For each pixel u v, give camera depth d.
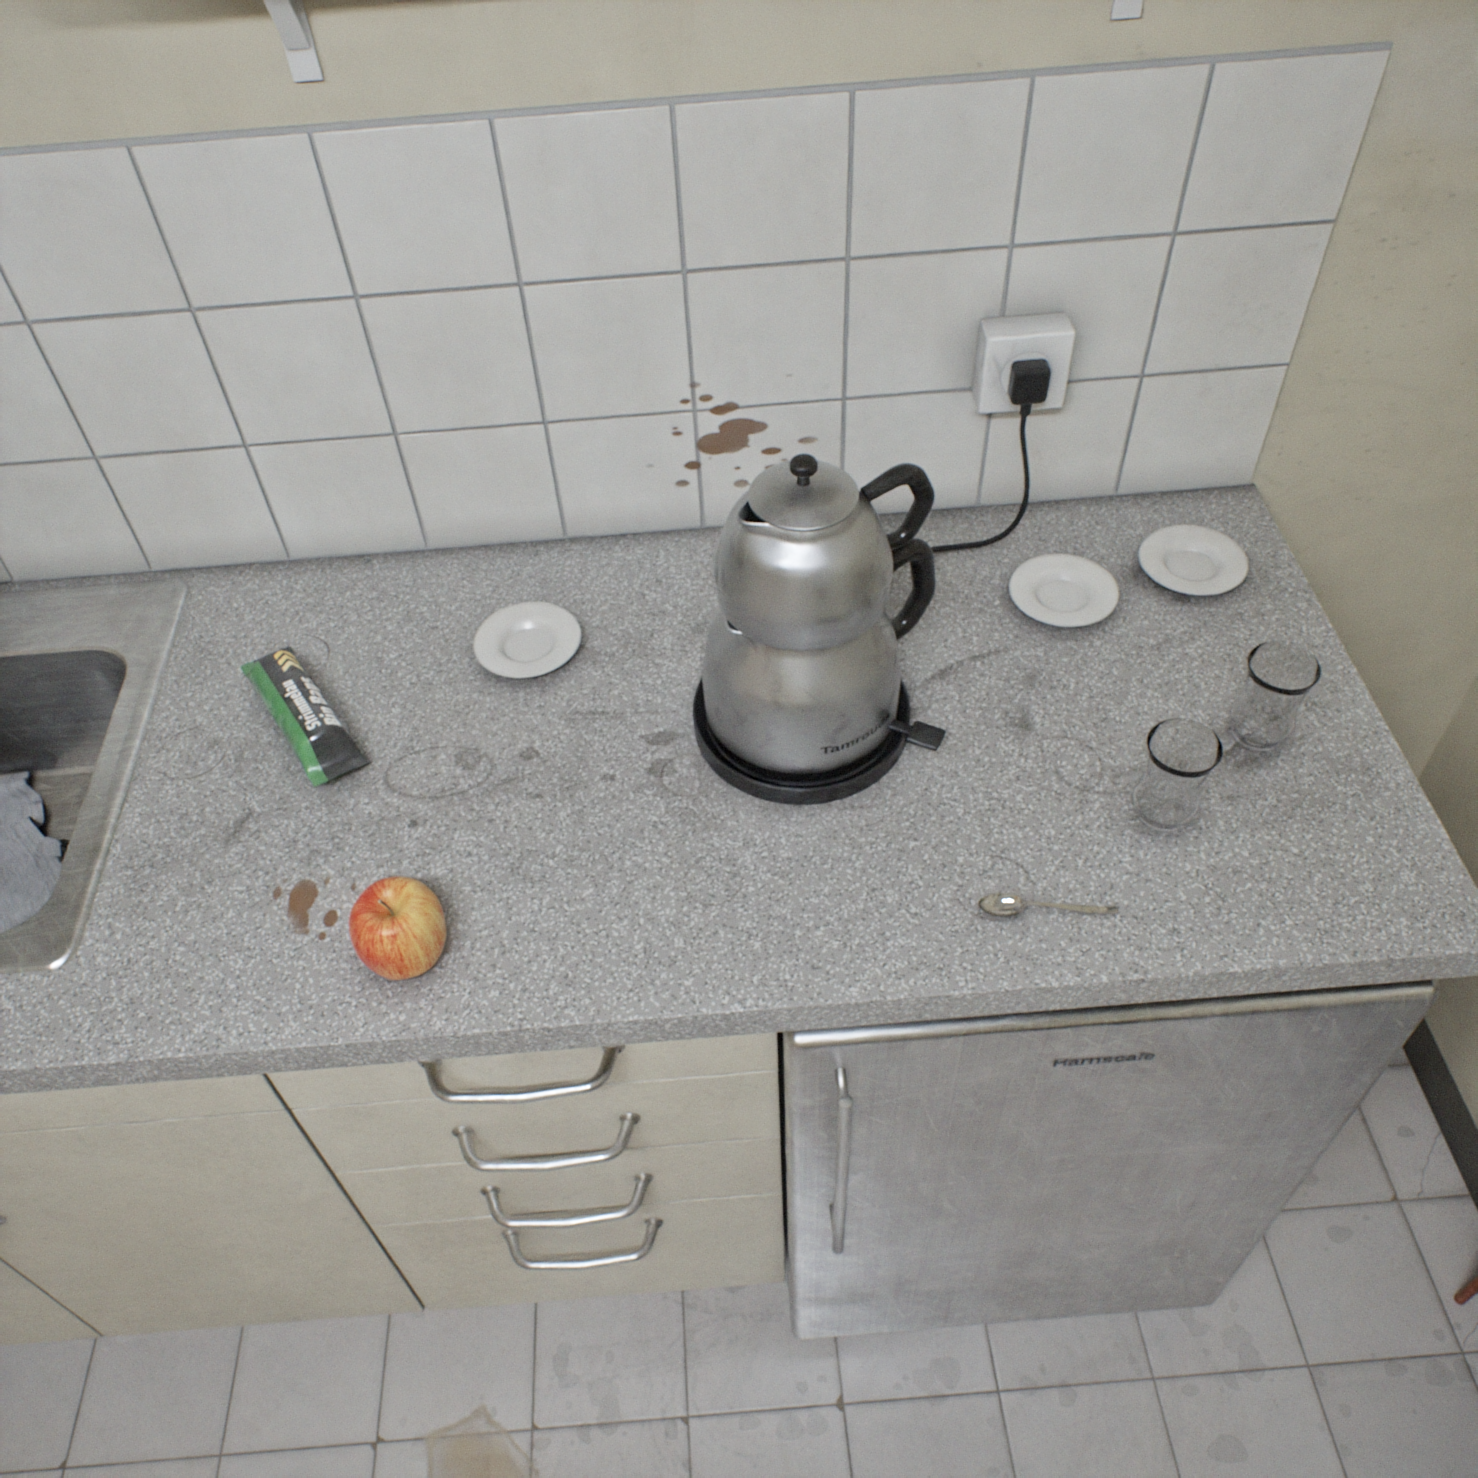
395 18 1.008
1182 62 1.067
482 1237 1.434
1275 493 1.425
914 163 1.113
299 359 1.217
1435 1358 1.653
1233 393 1.313
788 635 1.019
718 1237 1.479
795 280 1.188
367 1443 1.648
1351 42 1.067
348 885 1.110
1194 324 1.250
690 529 1.404
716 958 1.044
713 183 1.115
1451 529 1.482
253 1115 1.178
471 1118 1.211
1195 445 1.359
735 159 1.101
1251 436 1.355
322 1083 1.140
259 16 1.001
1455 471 1.418
